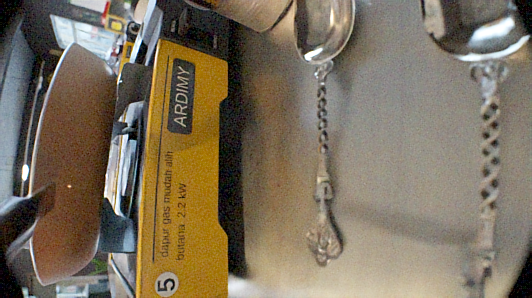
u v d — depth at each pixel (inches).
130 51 46.17
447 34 3.87
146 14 10.99
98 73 8.30
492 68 3.12
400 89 4.79
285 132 7.57
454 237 3.66
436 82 4.23
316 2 6.66
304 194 6.56
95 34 251.93
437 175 4.04
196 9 9.75
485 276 3.06
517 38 2.93
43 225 6.08
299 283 6.25
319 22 6.70
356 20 5.90
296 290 6.29
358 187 5.29
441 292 3.65
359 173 5.32
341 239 5.44
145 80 10.04
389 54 5.08
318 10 6.68
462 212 3.63
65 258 7.07
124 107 10.17
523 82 3.08
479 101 3.62
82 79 7.42
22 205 4.17
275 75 8.43
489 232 3.06
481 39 3.50
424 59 4.45
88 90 7.47
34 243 6.01
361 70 5.62
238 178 9.53
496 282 3.01
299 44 6.81
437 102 4.18
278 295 6.81
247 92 9.88
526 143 3.00
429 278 3.85
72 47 8.01
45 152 6.00
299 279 6.27
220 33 10.17
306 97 7.02
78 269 8.30
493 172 3.05
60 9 195.47
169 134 7.90
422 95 4.42
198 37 9.44
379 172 4.94
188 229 7.47
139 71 9.76
